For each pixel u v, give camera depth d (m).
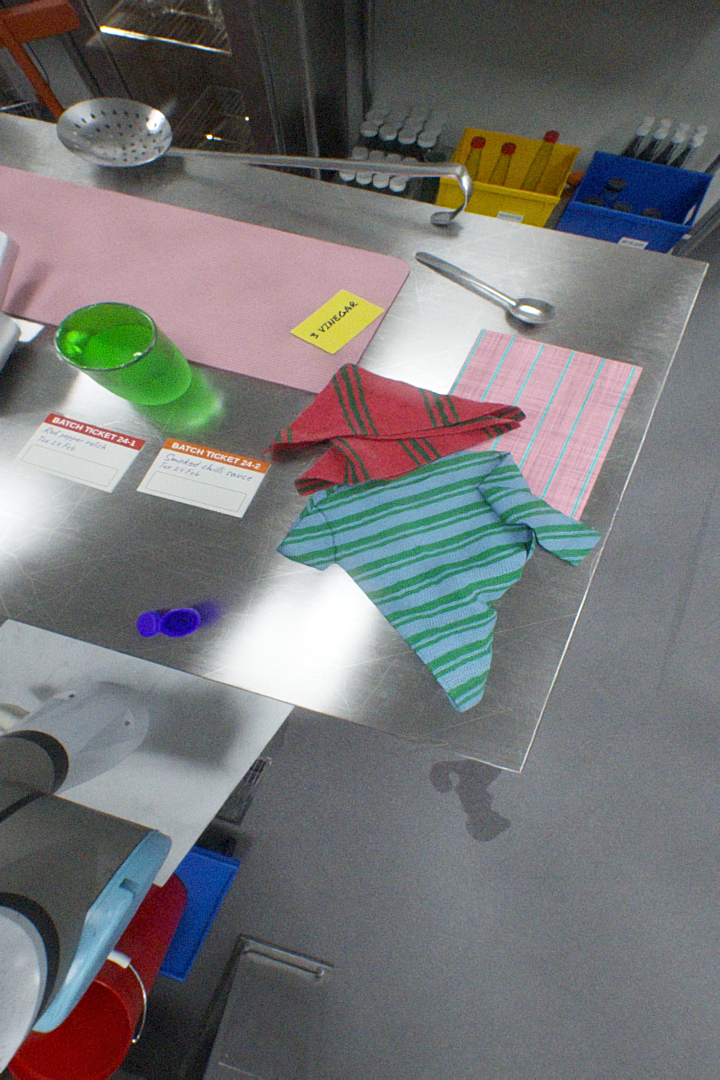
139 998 0.659
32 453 0.280
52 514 0.272
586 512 0.269
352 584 0.260
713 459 1.218
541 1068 0.907
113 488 0.275
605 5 0.854
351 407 0.275
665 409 1.255
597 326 0.300
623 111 1.018
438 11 0.932
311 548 0.251
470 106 1.096
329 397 0.270
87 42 0.851
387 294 0.303
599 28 0.889
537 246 0.316
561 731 1.058
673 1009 0.929
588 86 0.989
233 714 0.358
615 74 0.955
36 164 0.338
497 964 0.950
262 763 1.047
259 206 0.327
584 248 0.315
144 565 0.264
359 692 0.246
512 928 0.965
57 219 0.321
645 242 1.009
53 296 0.305
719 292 1.345
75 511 0.272
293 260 0.310
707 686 1.079
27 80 0.726
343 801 1.027
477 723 0.242
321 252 0.312
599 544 0.265
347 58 1.065
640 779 1.032
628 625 1.115
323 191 0.330
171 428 0.285
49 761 0.265
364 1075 0.907
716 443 1.229
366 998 0.938
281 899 0.982
